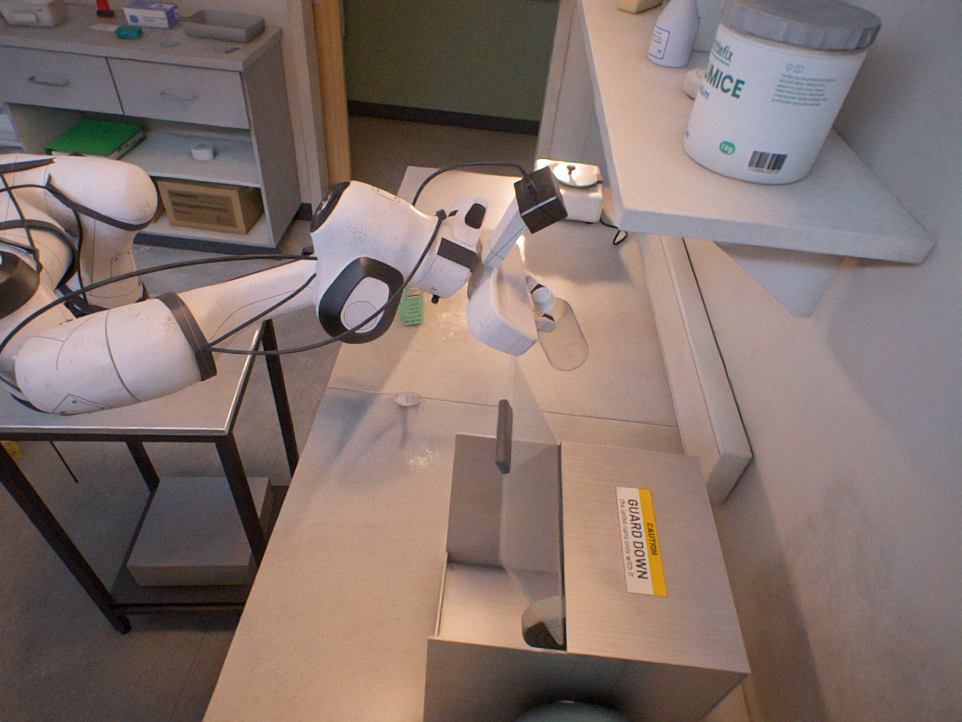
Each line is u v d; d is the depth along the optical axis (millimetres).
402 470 918
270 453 2021
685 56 774
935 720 443
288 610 749
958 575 438
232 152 2726
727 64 508
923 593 468
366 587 779
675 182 534
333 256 667
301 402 2198
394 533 839
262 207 2885
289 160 2787
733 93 511
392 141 3889
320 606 756
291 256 649
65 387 630
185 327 659
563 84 2560
